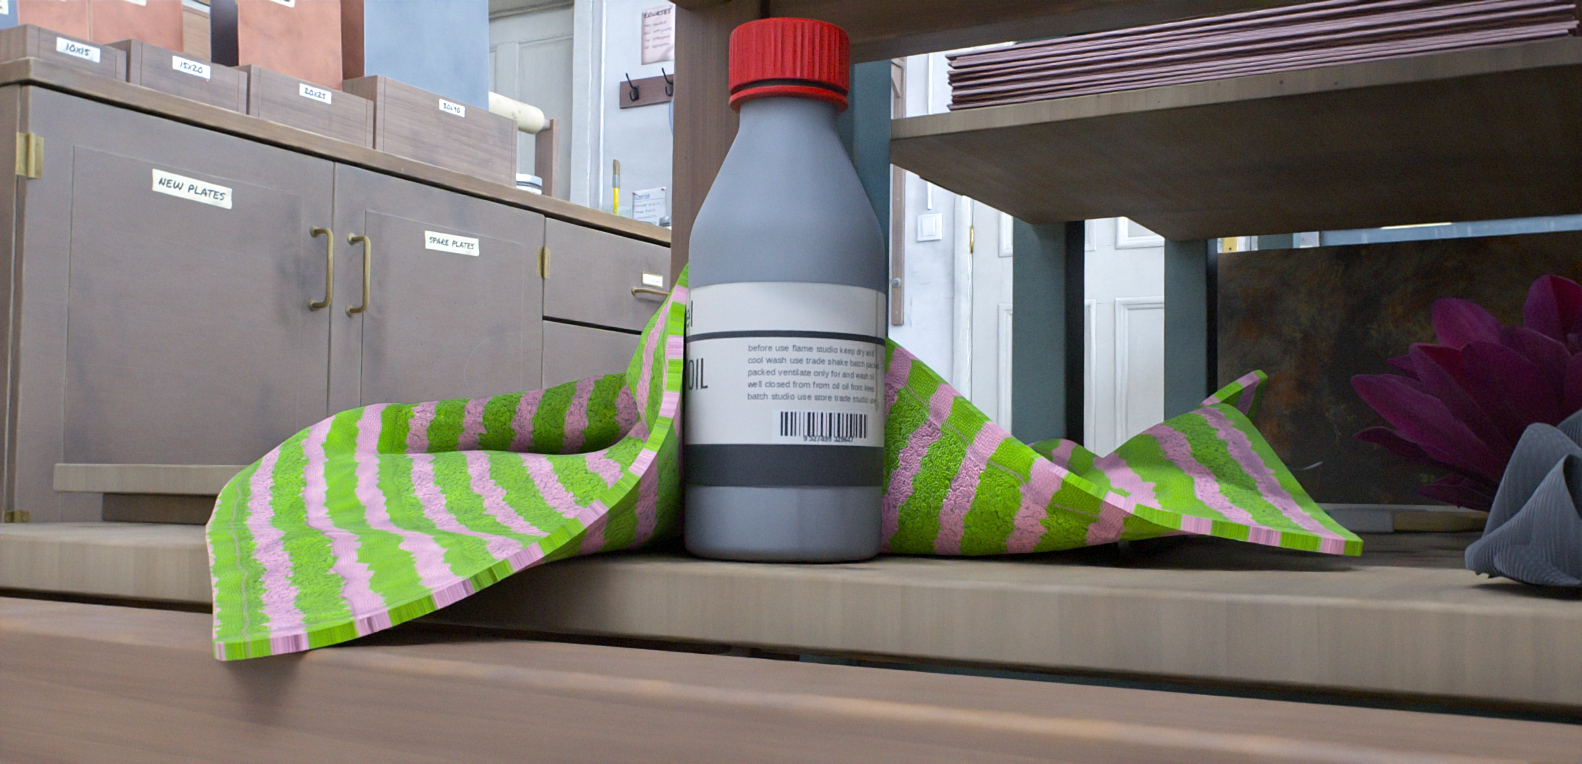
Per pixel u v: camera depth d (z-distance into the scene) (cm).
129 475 60.5
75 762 37.0
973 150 119.9
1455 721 25.0
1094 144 117.2
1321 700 94.5
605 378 54.9
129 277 195.4
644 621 36.0
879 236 39.0
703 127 102.0
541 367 269.3
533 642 35.2
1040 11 91.6
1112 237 466.2
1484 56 96.2
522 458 50.7
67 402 187.5
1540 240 194.1
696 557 39.9
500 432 54.7
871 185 113.4
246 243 211.8
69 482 62.2
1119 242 464.5
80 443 189.0
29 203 183.7
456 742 31.0
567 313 275.3
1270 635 28.8
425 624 74.1
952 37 96.3
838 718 26.7
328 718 32.8
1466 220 184.3
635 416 54.8
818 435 37.1
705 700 28.1
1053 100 110.4
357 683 32.5
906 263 500.5
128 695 36.1
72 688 37.2
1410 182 130.1
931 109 497.0
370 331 232.3
